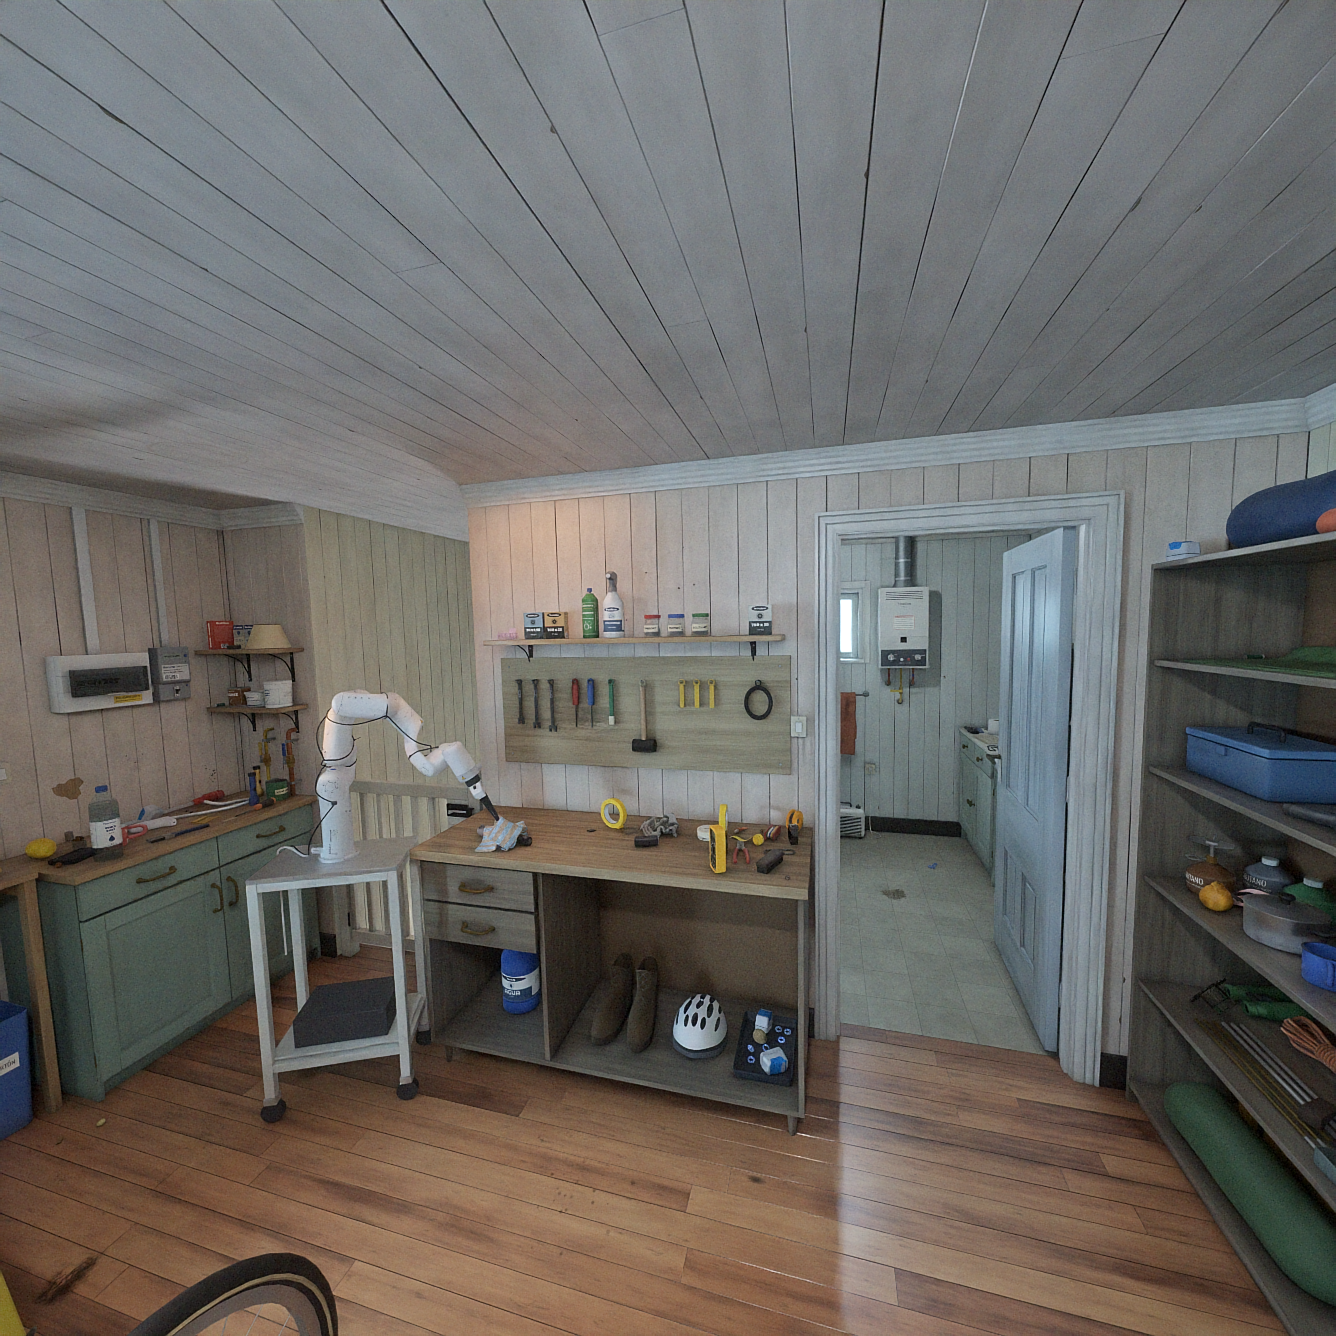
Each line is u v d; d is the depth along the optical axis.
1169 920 1.832
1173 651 1.766
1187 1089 1.694
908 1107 1.909
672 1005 2.274
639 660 2.292
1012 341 1.270
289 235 0.879
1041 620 2.206
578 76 0.637
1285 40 0.616
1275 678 1.299
